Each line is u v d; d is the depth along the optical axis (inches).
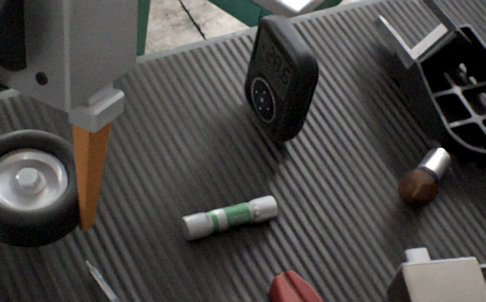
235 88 22.65
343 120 22.57
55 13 14.38
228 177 20.90
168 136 21.37
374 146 22.20
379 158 21.98
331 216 20.67
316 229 20.38
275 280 18.61
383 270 19.98
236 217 19.67
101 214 19.72
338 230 20.46
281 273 18.77
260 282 19.30
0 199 17.66
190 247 19.56
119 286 18.69
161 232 19.68
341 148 21.99
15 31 14.72
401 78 23.27
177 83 22.45
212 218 19.52
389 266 20.07
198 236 19.43
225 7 29.24
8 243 17.78
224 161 21.17
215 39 23.85
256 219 19.91
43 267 18.68
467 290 18.59
